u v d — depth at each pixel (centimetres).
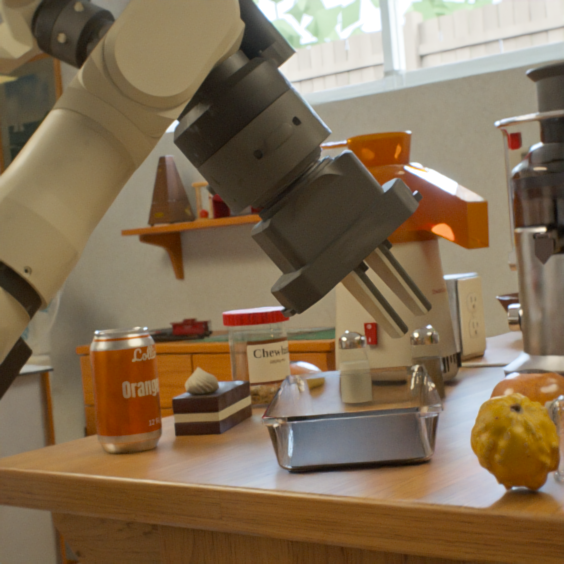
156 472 98.4
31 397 285.0
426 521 78.2
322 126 74.1
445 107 289.0
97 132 67.7
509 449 75.5
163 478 95.4
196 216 345.9
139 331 110.1
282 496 86.2
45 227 64.9
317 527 84.3
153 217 336.0
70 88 67.8
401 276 76.4
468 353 164.6
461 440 101.1
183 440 114.5
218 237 340.9
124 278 367.8
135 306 365.6
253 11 75.8
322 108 313.2
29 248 64.2
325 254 73.6
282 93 72.8
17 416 282.7
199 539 94.8
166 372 300.1
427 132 292.9
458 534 76.7
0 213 64.5
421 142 294.3
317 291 73.3
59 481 102.5
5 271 63.7
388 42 326.9
